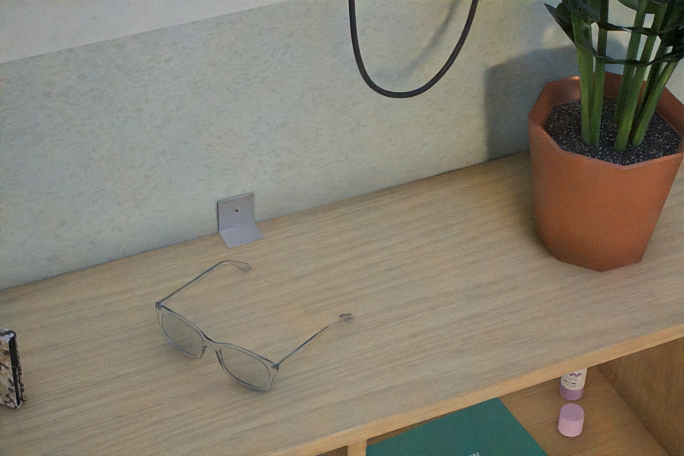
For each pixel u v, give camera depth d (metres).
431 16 1.629
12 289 1.601
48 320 1.567
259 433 1.457
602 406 1.999
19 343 1.541
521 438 1.892
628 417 1.985
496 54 1.698
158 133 1.569
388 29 1.615
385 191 1.738
